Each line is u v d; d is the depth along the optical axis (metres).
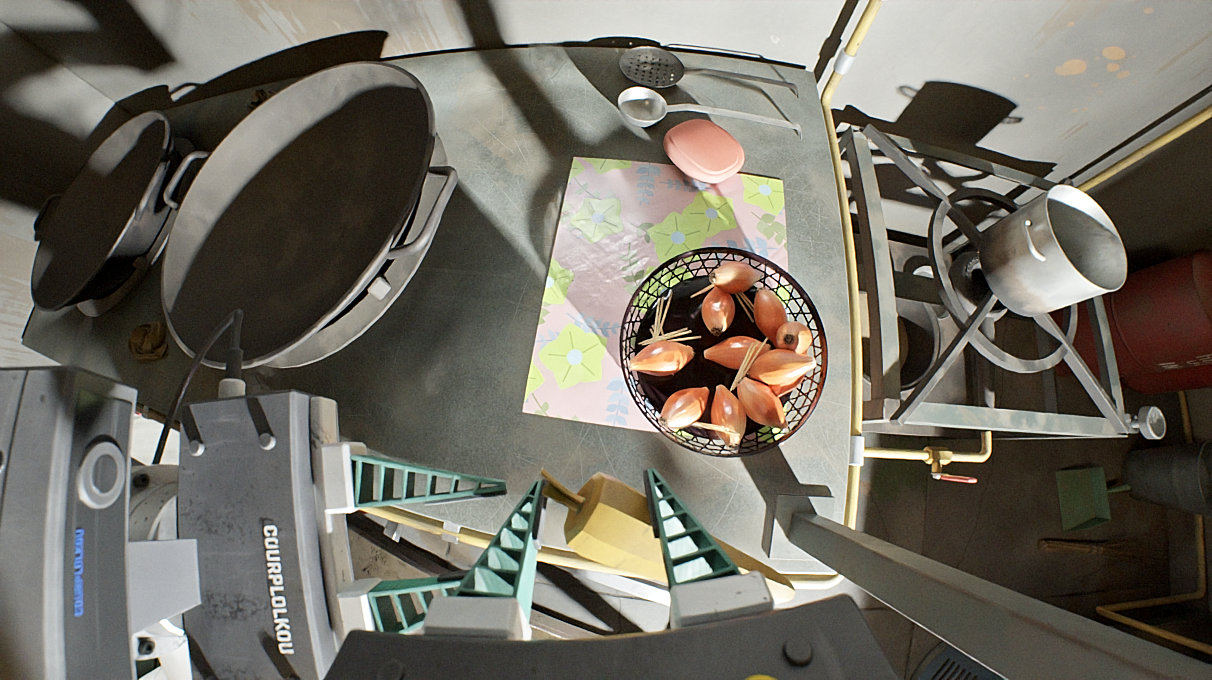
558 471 0.434
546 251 0.514
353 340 0.500
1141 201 0.569
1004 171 0.594
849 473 0.441
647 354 0.421
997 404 0.949
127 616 0.058
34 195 0.602
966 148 0.652
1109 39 0.333
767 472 0.415
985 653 0.123
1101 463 0.839
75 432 0.054
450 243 0.530
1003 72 0.465
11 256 0.571
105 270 0.512
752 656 0.059
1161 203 0.546
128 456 0.072
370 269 0.416
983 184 0.731
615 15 0.579
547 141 0.569
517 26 0.620
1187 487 0.597
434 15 0.594
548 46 0.663
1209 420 0.667
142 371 0.523
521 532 0.118
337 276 0.595
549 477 0.133
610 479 0.135
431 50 0.682
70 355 0.559
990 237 0.499
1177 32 0.273
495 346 0.482
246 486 0.103
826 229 0.495
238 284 0.550
